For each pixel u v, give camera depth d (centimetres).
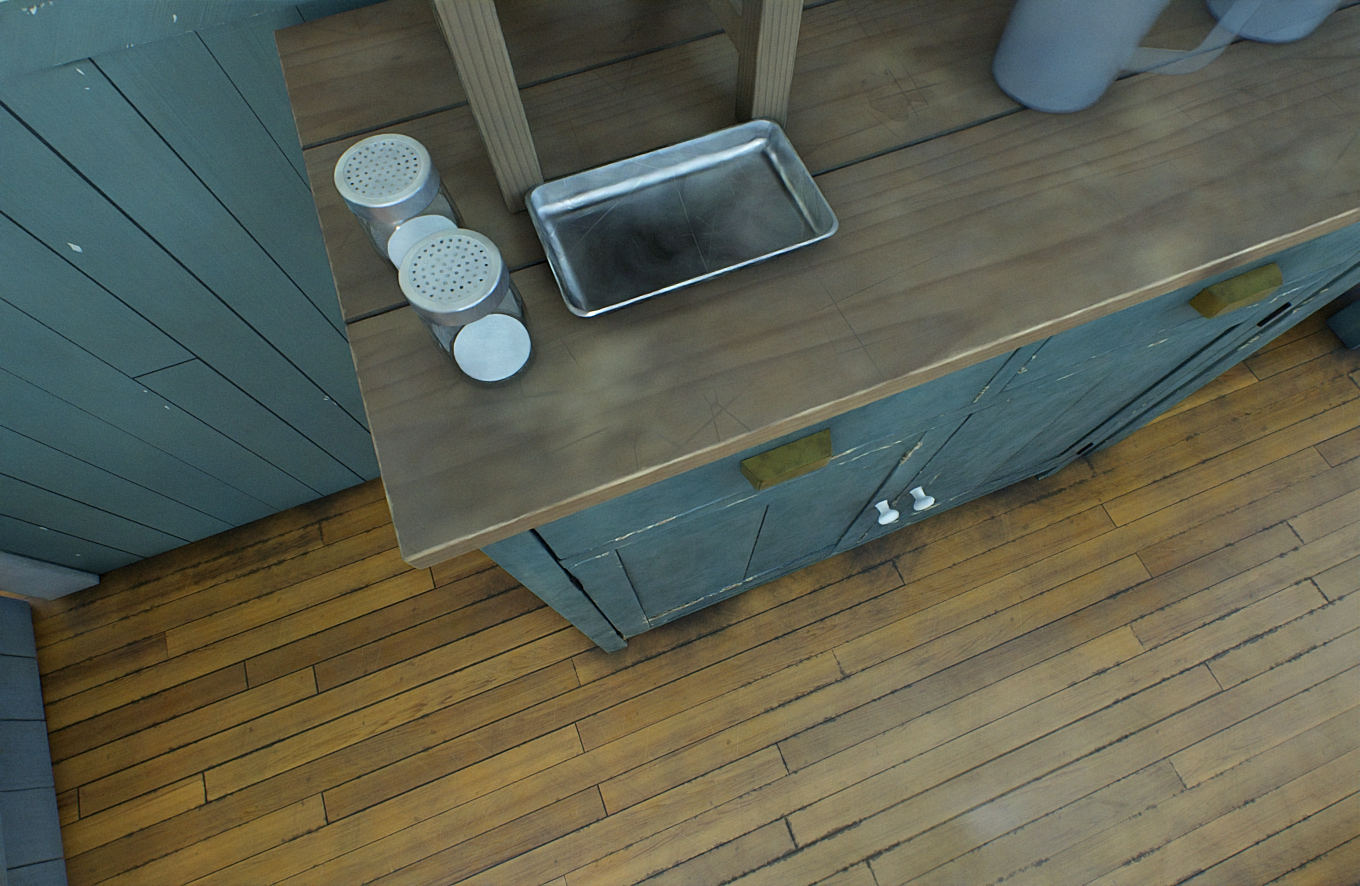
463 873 112.1
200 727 120.9
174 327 85.8
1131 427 127.7
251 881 111.9
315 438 118.6
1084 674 123.5
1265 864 111.9
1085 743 119.1
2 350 79.3
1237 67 55.6
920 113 53.8
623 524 58.2
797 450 55.3
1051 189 50.8
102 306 79.2
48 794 114.7
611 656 125.2
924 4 58.7
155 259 76.4
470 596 129.5
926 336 46.0
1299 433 141.4
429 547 40.6
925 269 48.1
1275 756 118.1
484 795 116.5
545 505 41.6
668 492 55.2
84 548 121.7
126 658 125.5
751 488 63.6
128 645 126.4
